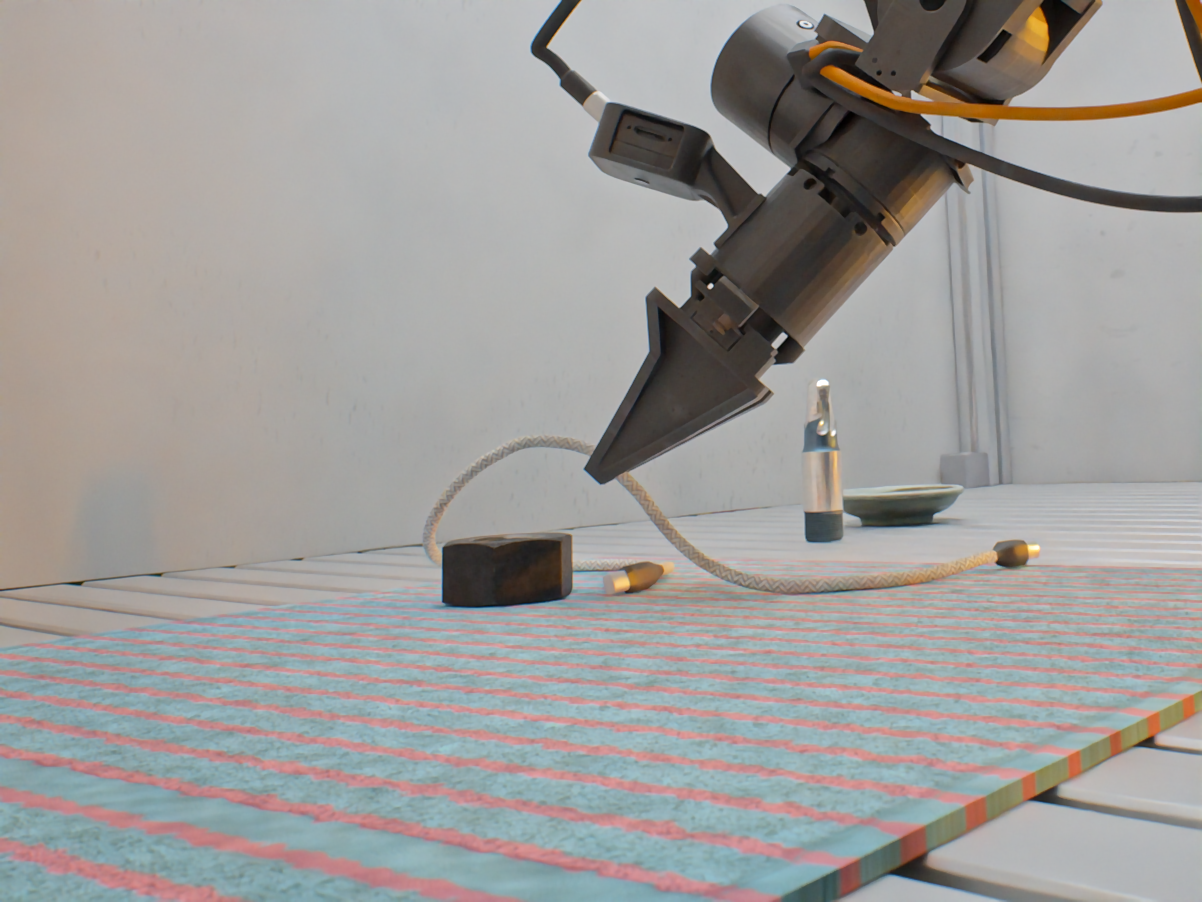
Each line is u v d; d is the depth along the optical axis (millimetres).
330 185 901
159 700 346
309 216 886
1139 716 275
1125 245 1357
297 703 333
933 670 338
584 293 1066
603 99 565
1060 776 243
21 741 302
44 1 785
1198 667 325
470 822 221
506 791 239
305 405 867
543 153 1045
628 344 1086
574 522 1030
